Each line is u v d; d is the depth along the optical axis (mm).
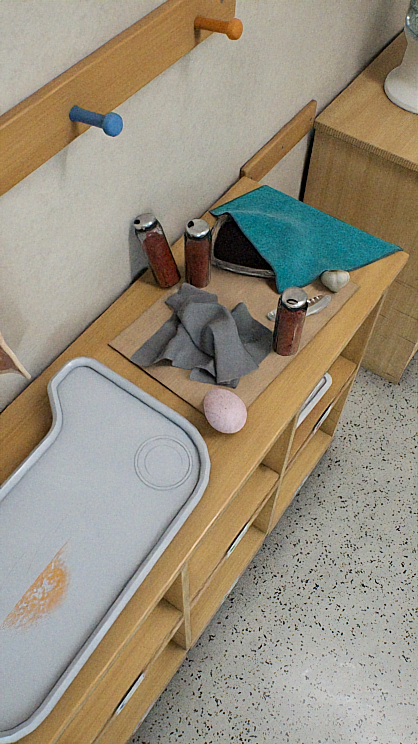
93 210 978
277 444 1259
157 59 896
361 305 1147
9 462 972
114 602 844
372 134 1471
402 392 1994
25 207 849
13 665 802
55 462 935
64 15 743
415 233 1563
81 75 788
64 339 1093
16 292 922
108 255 1076
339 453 1877
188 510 910
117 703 1110
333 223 1251
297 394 1044
